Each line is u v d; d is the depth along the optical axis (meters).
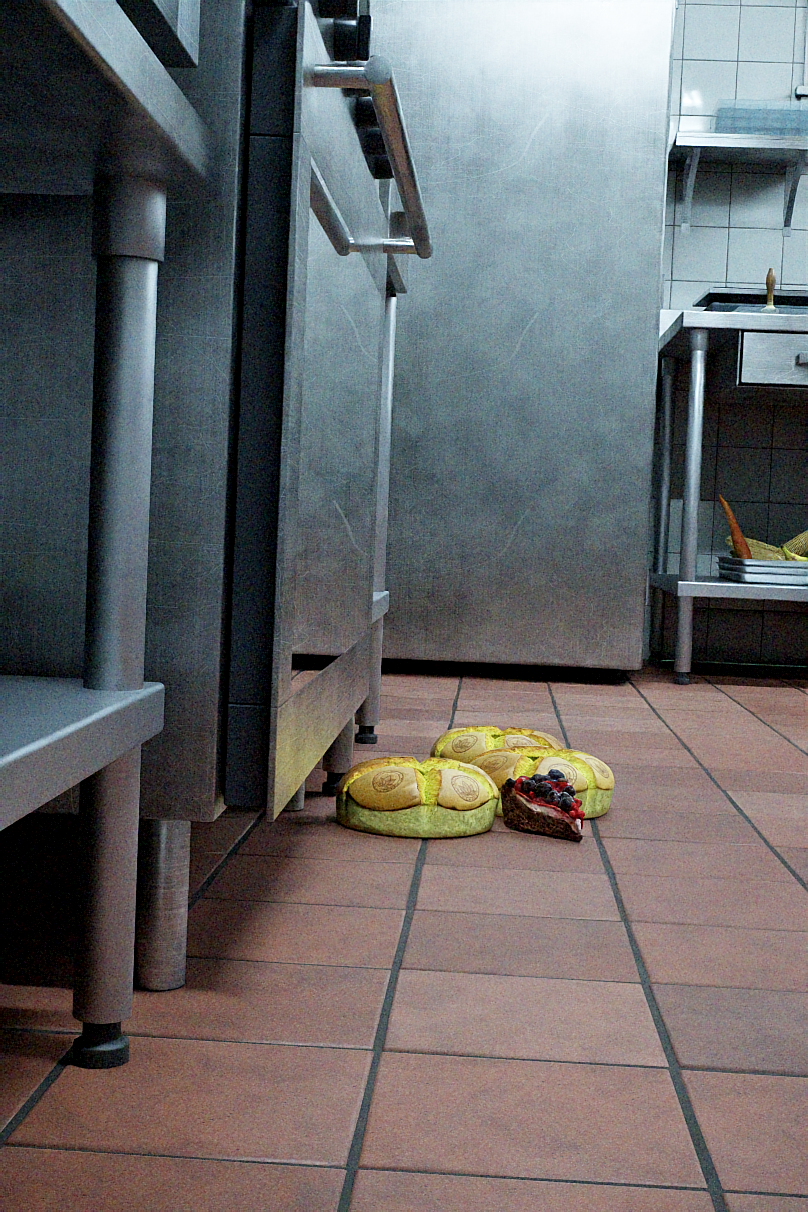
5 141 0.942
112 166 0.998
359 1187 0.888
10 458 1.182
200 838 1.823
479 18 3.743
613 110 3.738
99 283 1.039
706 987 1.310
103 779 1.048
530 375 3.778
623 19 3.727
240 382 1.186
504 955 1.384
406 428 3.799
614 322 3.762
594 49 3.733
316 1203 0.867
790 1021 1.228
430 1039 1.149
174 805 1.188
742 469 4.600
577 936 1.459
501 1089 1.055
